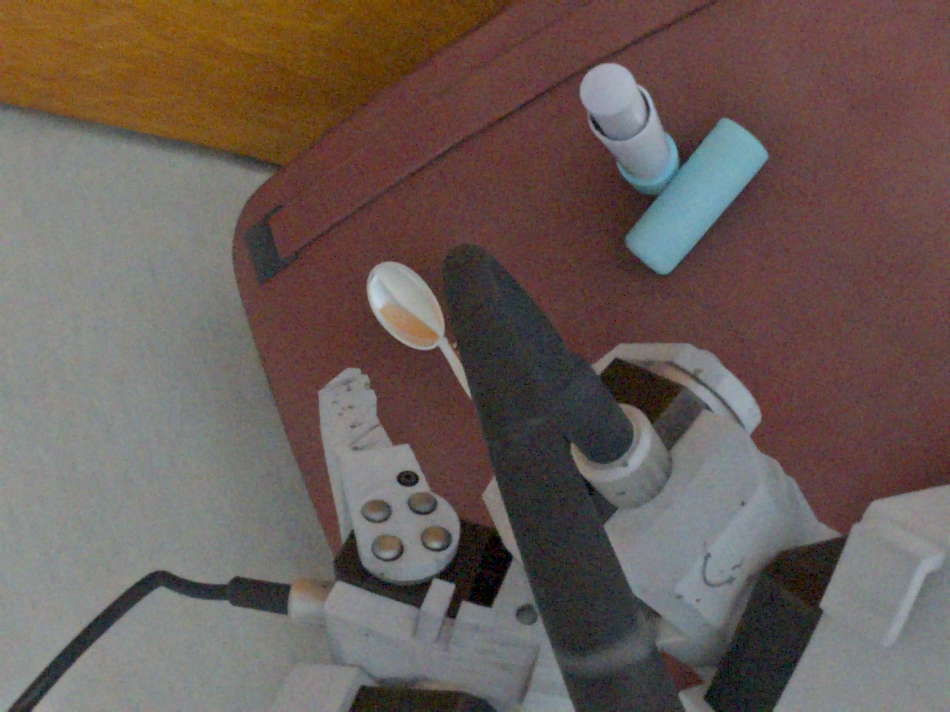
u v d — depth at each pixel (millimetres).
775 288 162
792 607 57
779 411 163
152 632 238
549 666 85
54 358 252
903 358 144
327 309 243
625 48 177
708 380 79
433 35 375
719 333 171
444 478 222
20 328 238
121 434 274
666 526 65
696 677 178
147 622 238
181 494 293
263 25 296
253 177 461
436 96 212
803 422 160
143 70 282
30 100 252
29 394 232
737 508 64
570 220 191
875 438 149
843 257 151
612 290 186
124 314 304
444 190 213
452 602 99
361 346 236
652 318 181
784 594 59
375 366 233
